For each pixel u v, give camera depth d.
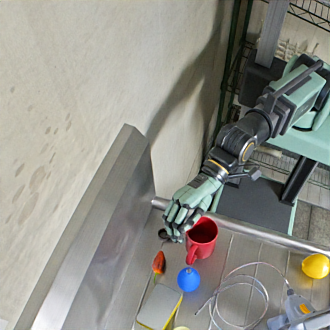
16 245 0.356
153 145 0.800
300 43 1.487
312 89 0.777
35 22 0.283
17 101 0.294
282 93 0.675
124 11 0.443
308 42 1.476
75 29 0.347
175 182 1.230
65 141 0.400
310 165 1.436
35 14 0.280
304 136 0.969
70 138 0.409
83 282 0.479
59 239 0.455
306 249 0.894
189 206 0.581
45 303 0.419
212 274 0.782
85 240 0.480
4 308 0.362
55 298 0.432
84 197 0.493
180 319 0.713
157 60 0.641
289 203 1.739
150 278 0.723
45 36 0.303
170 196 1.210
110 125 0.519
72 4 0.327
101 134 0.496
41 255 0.417
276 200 1.726
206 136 1.707
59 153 0.394
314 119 0.947
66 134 0.397
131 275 0.711
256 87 1.058
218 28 1.145
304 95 0.748
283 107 0.704
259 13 1.380
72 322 0.473
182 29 0.736
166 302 0.686
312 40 1.465
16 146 0.311
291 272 0.863
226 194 1.628
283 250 0.881
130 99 0.568
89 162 0.484
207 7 0.896
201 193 0.593
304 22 1.392
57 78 0.344
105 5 0.390
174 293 0.699
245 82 1.045
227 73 1.258
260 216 1.648
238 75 1.697
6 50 0.261
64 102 0.371
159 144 0.852
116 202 0.537
